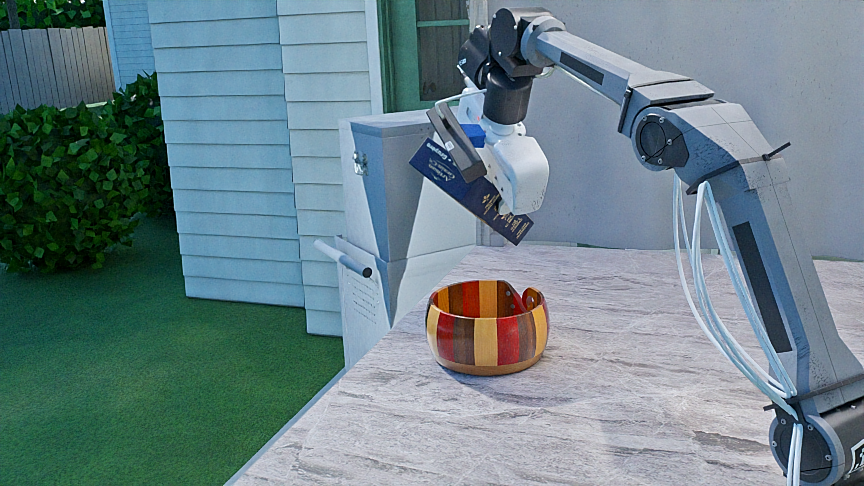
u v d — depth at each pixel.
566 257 1.566
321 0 3.075
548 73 0.928
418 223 1.993
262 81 3.597
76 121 4.523
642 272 1.455
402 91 3.150
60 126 4.409
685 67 1.489
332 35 3.097
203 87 3.709
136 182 4.568
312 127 3.234
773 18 1.408
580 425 0.928
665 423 0.923
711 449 0.864
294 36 3.153
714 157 0.656
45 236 4.321
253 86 3.618
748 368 0.611
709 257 1.523
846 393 0.622
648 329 1.196
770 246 0.633
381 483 0.830
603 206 1.603
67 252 4.482
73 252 4.439
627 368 1.069
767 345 0.647
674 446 0.874
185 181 3.888
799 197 1.473
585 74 0.799
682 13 1.463
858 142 1.423
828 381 0.617
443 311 1.071
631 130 0.728
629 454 0.862
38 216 4.262
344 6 3.048
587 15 1.525
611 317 1.249
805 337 0.620
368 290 2.103
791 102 1.431
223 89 3.675
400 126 1.909
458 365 1.066
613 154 1.567
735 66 1.463
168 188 5.450
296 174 3.321
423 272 2.028
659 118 0.690
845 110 1.423
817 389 0.611
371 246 2.055
